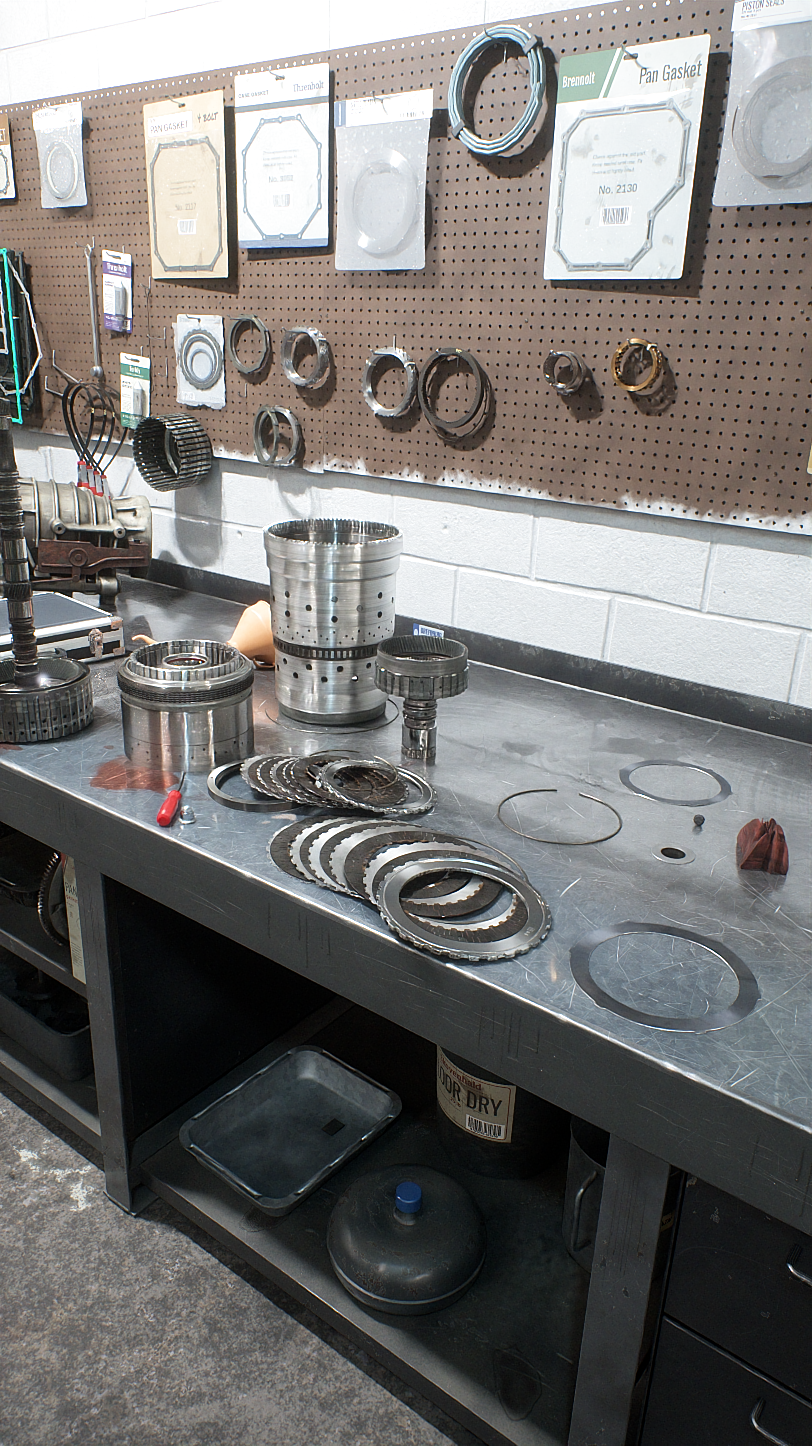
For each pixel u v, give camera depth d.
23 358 3.130
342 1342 1.764
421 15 2.094
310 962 1.434
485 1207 1.916
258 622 2.295
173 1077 2.106
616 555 2.160
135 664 1.784
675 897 1.443
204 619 2.733
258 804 1.643
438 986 1.291
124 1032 1.958
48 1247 1.926
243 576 2.872
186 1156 2.010
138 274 2.753
